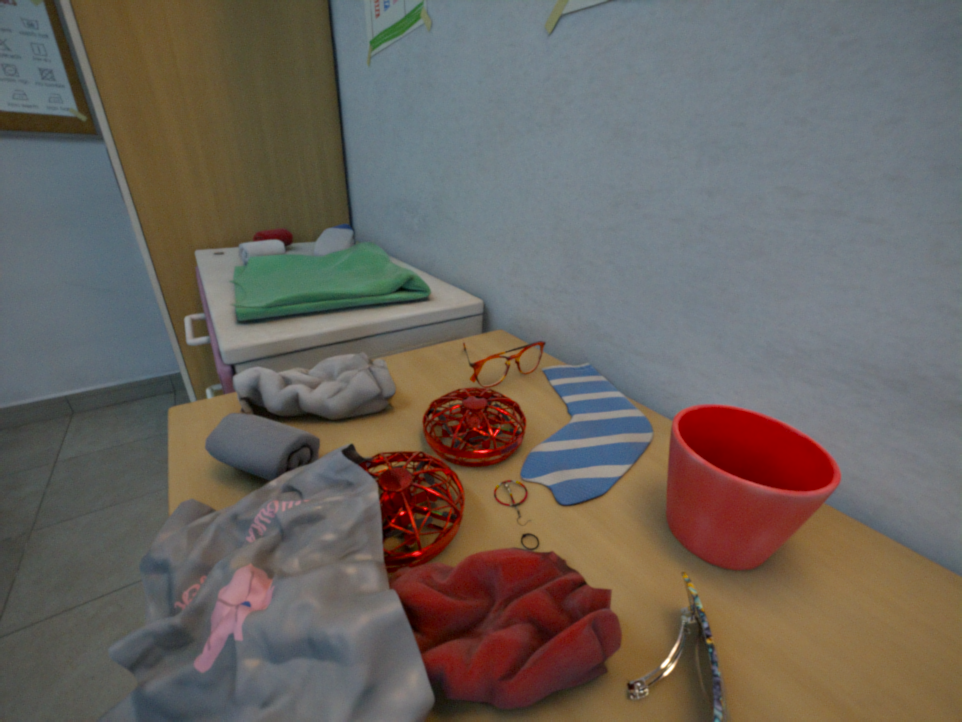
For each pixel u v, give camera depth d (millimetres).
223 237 1134
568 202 570
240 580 239
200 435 435
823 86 326
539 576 244
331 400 447
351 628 191
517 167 638
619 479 397
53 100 1497
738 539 287
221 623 210
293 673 196
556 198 586
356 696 180
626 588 294
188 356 1198
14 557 1216
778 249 377
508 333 728
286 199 1187
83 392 1887
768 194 374
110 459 1618
